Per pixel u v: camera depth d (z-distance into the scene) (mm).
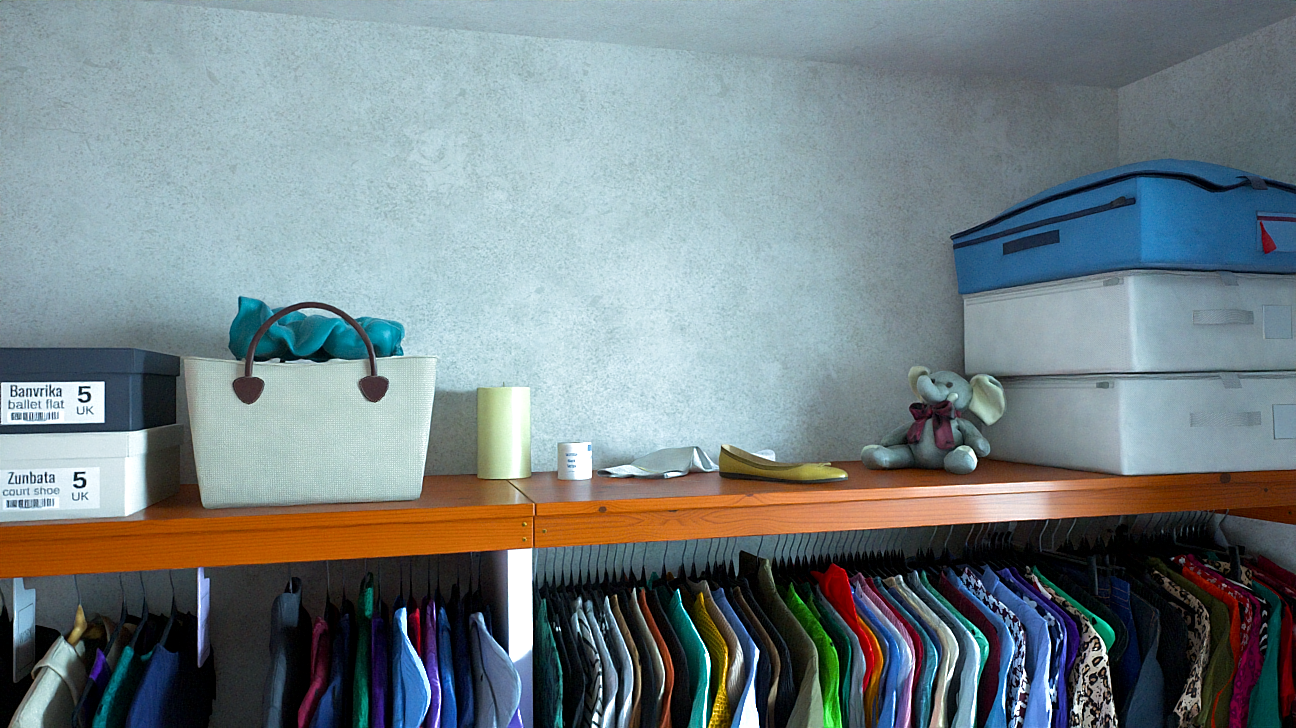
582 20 1758
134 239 1636
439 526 1293
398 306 1753
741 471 1611
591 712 1335
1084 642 1498
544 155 1835
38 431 1194
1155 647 1552
